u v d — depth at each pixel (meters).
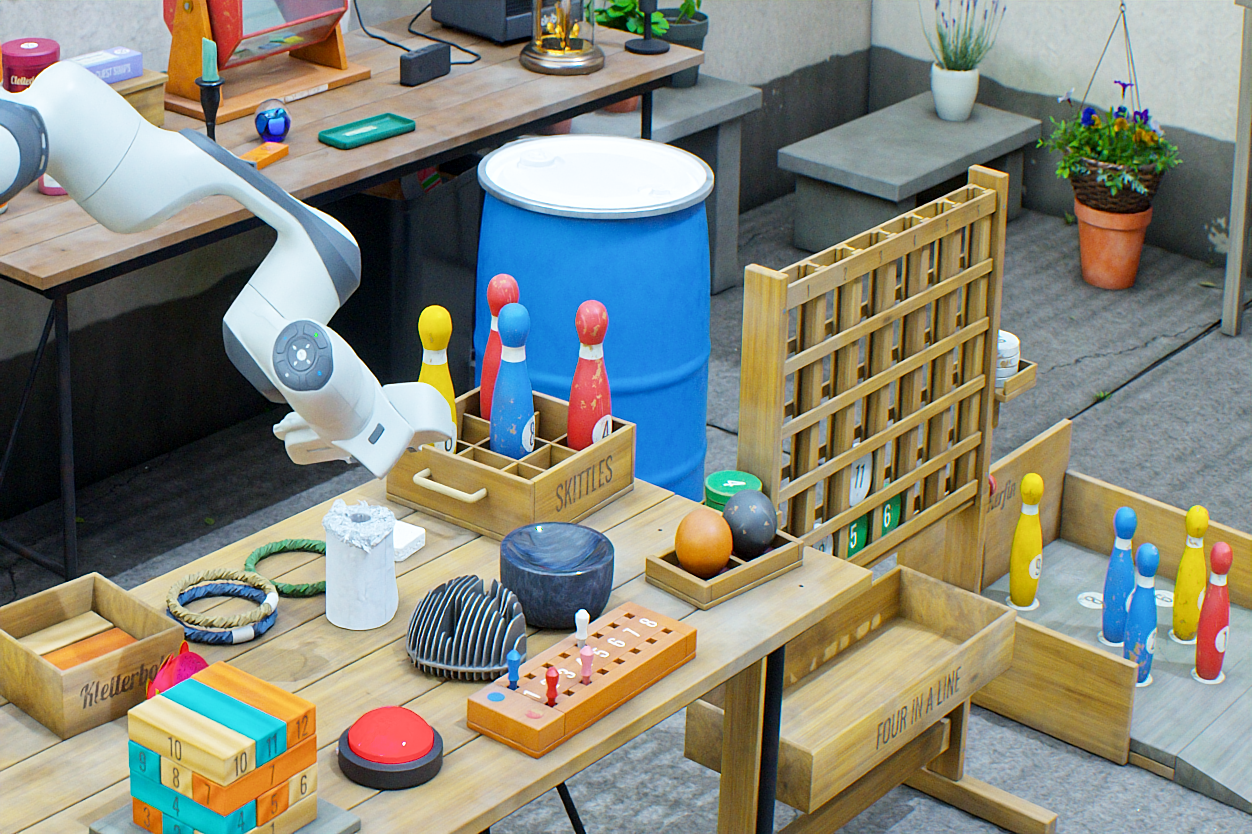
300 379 2.908
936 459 4.156
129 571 5.426
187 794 2.848
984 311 4.184
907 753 4.327
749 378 3.797
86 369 5.761
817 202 6.955
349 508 3.386
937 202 4.075
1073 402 6.032
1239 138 6.232
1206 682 4.677
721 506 3.773
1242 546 4.920
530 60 5.653
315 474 5.827
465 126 5.306
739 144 6.677
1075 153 6.626
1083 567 5.137
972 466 4.262
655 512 3.643
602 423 3.654
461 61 5.719
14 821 2.975
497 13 5.806
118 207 2.904
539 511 3.545
